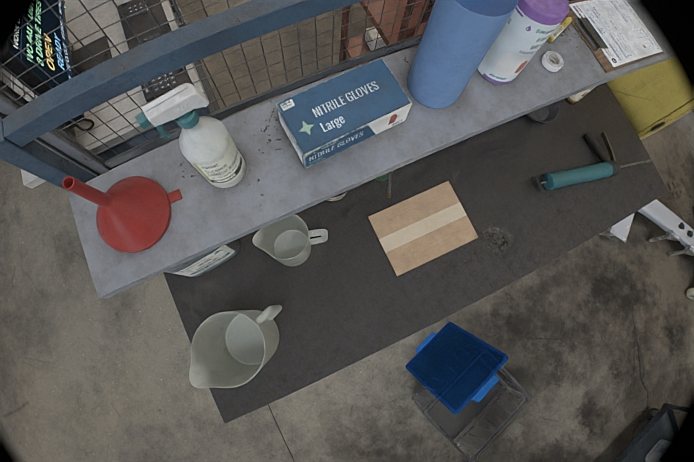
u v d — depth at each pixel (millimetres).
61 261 1901
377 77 668
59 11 872
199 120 505
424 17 1239
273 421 1801
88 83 481
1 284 1860
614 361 1909
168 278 1026
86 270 1898
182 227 671
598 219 1106
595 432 1834
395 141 716
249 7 511
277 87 1002
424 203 1088
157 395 1799
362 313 1028
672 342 1938
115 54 1020
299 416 1810
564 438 1825
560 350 1912
